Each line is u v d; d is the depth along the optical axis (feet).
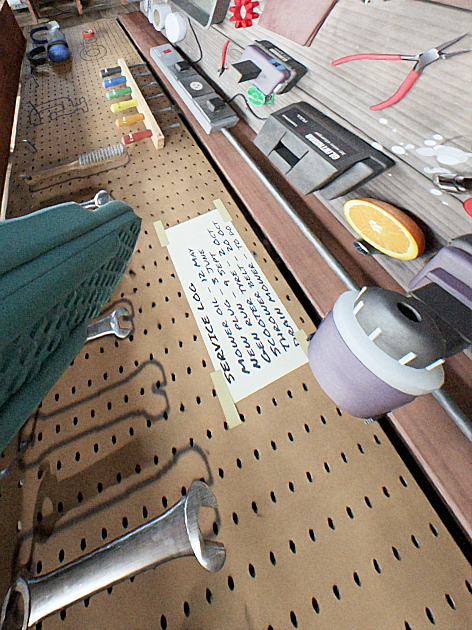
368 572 0.660
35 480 0.825
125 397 1.155
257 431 0.847
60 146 1.954
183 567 0.692
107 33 3.495
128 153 1.822
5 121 2.140
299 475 0.777
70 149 1.918
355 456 0.790
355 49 1.021
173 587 0.674
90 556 0.660
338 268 1.119
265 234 1.334
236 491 0.769
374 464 0.776
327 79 1.174
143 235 1.374
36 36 3.694
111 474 0.817
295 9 1.215
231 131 1.877
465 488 0.735
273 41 1.439
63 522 0.763
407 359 0.528
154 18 3.074
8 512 0.787
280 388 0.912
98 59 2.944
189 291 1.159
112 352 1.036
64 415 0.923
